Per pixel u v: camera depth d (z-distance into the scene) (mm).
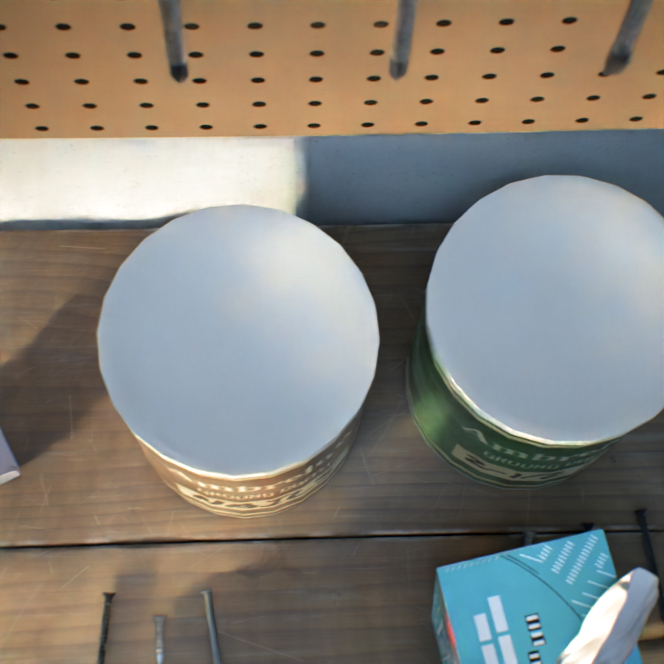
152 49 603
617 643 627
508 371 679
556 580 636
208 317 681
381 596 811
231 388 673
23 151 760
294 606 808
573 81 646
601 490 830
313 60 617
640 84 652
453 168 802
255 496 741
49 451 826
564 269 693
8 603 804
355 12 577
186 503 821
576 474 831
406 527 821
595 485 830
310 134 695
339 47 606
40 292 849
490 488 828
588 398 677
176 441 666
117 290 682
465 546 819
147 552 813
